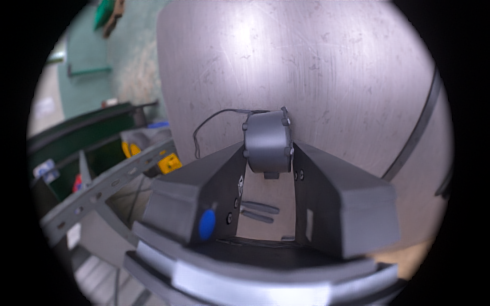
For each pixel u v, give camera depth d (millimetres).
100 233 155
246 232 292
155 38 879
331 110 111
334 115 112
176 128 203
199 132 189
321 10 60
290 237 238
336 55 82
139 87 1296
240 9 86
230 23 99
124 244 214
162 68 156
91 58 951
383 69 62
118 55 1162
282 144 88
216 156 71
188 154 222
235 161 79
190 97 165
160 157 289
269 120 96
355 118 103
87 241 111
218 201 51
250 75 126
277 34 93
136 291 185
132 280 222
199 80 148
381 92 75
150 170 680
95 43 864
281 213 211
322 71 97
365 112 94
